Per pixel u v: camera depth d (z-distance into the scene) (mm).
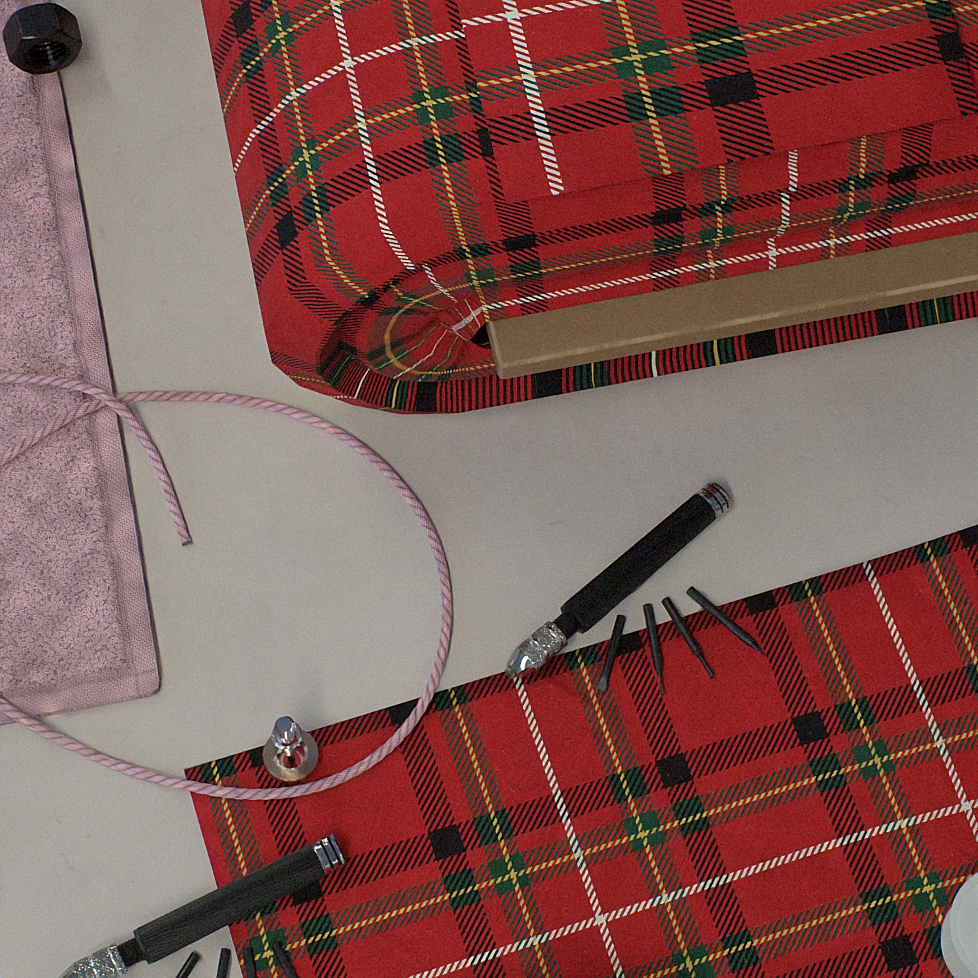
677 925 766
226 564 813
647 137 713
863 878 773
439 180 712
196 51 891
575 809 780
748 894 770
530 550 817
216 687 796
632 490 826
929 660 802
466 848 775
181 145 876
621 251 740
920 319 832
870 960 763
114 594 804
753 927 766
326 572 812
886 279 772
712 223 739
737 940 765
